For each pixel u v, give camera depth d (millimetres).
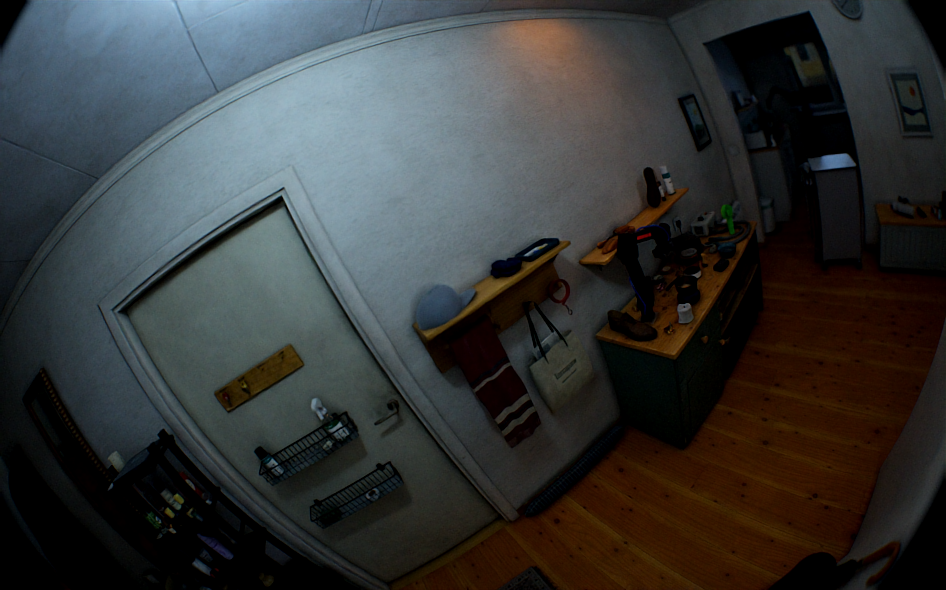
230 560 702
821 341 1190
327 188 1050
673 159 1897
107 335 679
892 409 436
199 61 595
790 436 930
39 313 460
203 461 839
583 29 1530
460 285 1276
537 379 1354
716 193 2225
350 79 1046
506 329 1373
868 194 1103
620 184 1644
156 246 786
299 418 1088
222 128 863
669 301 1475
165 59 474
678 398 1233
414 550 1305
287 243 1058
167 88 585
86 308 626
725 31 1599
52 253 512
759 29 2418
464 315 1080
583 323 1561
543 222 1428
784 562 423
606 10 1580
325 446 1065
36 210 343
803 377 1129
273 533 952
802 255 1905
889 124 625
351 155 1076
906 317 612
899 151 622
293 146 986
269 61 847
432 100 1187
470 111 1257
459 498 1398
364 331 1120
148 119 628
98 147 499
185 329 894
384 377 1229
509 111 1333
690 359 1213
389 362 1158
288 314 1070
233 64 728
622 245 1384
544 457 1521
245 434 990
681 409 1244
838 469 551
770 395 1225
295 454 986
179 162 802
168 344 858
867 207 1153
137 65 401
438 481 1346
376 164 1116
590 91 1542
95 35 192
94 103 355
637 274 1355
